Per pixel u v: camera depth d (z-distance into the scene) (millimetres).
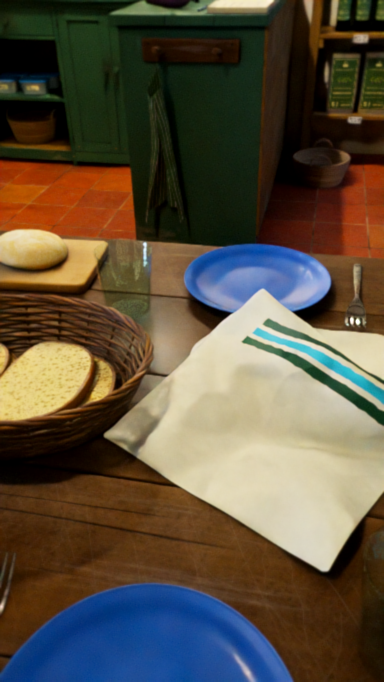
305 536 462
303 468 513
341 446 553
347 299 781
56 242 845
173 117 2303
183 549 470
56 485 527
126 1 3008
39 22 3177
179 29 2124
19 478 535
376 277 828
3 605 432
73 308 662
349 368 561
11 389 583
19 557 467
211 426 565
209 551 468
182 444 548
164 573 453
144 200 2529
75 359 622
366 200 3048
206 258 850
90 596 416
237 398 580
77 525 491
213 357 631
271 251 868
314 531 462
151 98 2128
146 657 395
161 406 579
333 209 2962
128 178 3403
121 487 523
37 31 3205
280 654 401
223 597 436
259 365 591
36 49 3712
